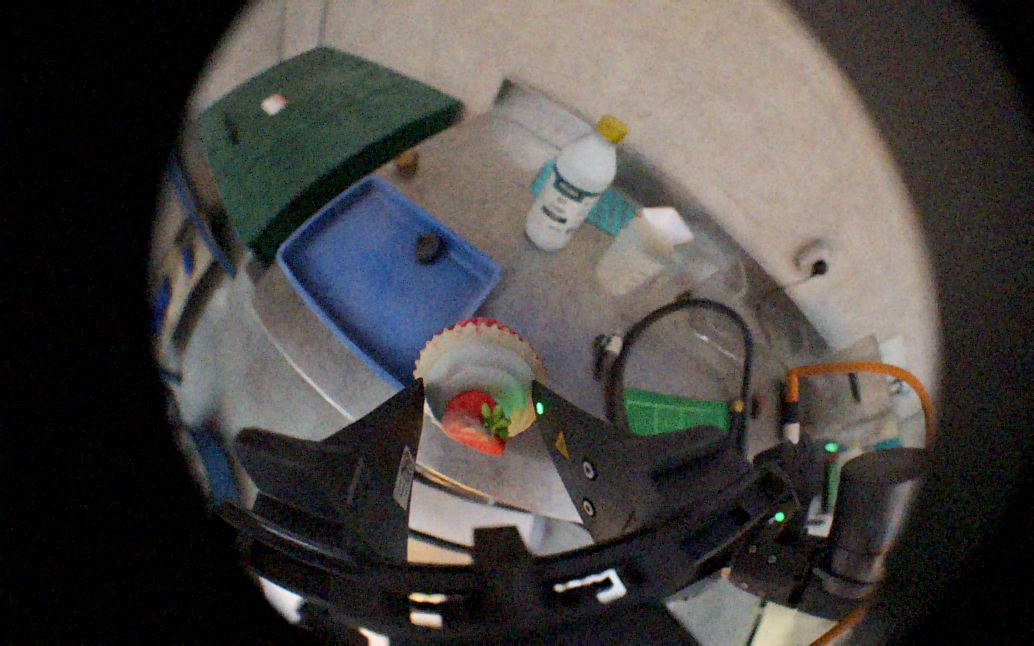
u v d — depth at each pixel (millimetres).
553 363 305
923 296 480
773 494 59
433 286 261
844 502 66
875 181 368
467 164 375
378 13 256
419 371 97
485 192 370
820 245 516
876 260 495
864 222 446
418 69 420
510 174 418
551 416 92
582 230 445
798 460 112
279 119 151
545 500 215
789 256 596
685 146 487
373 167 329
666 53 355
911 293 499
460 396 80
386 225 252
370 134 284
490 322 132
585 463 70
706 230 597
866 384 356
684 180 544
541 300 338
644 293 451
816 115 341
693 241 630
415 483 504
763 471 120
